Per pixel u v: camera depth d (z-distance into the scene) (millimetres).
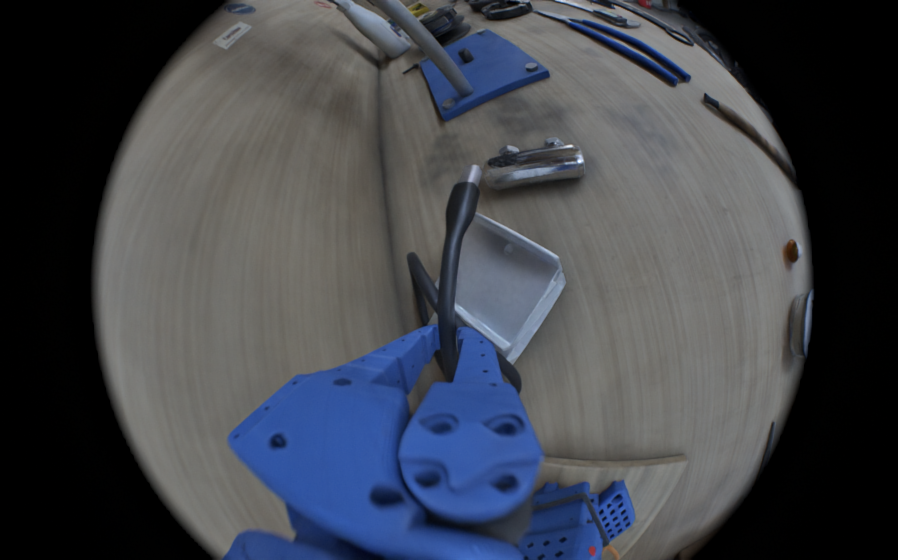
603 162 151
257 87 108
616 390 130
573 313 155
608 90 144
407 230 239
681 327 110
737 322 76
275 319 116
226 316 86
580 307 153
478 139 212
